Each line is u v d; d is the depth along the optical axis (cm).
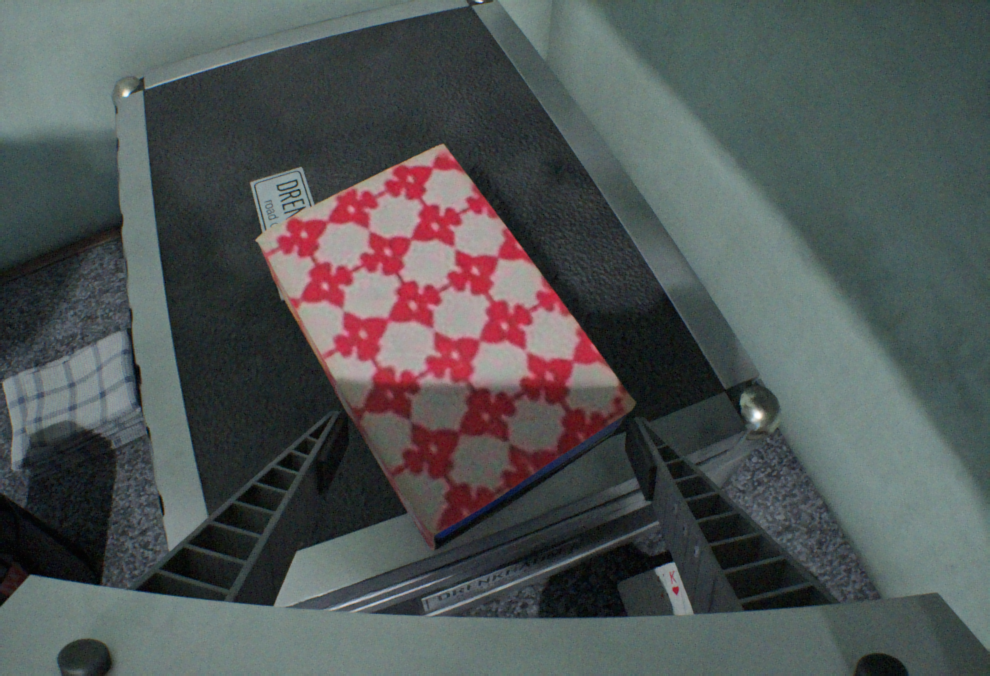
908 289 32.5
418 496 17.8
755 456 45.9
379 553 27.5
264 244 20.4
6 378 46.0
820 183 36.1
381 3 50.0
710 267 49.5
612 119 54.9
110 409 43.1
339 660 7.1
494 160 39.2
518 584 39.2
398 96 41.8
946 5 24.2
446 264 20.5
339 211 21.0
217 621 7.5
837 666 6.9
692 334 33.7
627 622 7.9
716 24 39.0
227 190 37.4
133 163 38.3
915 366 33.6
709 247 48.8
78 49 41.2
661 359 32.9
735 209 44.4
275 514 14.1
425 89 42.2
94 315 49.3
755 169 41.0
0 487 41.7
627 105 52.0
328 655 7.1
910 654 6.9
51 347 47.6
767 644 7.4
